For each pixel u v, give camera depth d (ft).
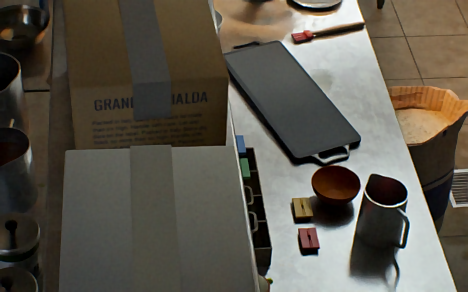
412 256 7.961
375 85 9.518
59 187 4.716
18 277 7.132
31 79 9.387
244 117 9.109
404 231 7.725
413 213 8.307
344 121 9.035
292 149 8.737
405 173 8.653
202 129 4.580
